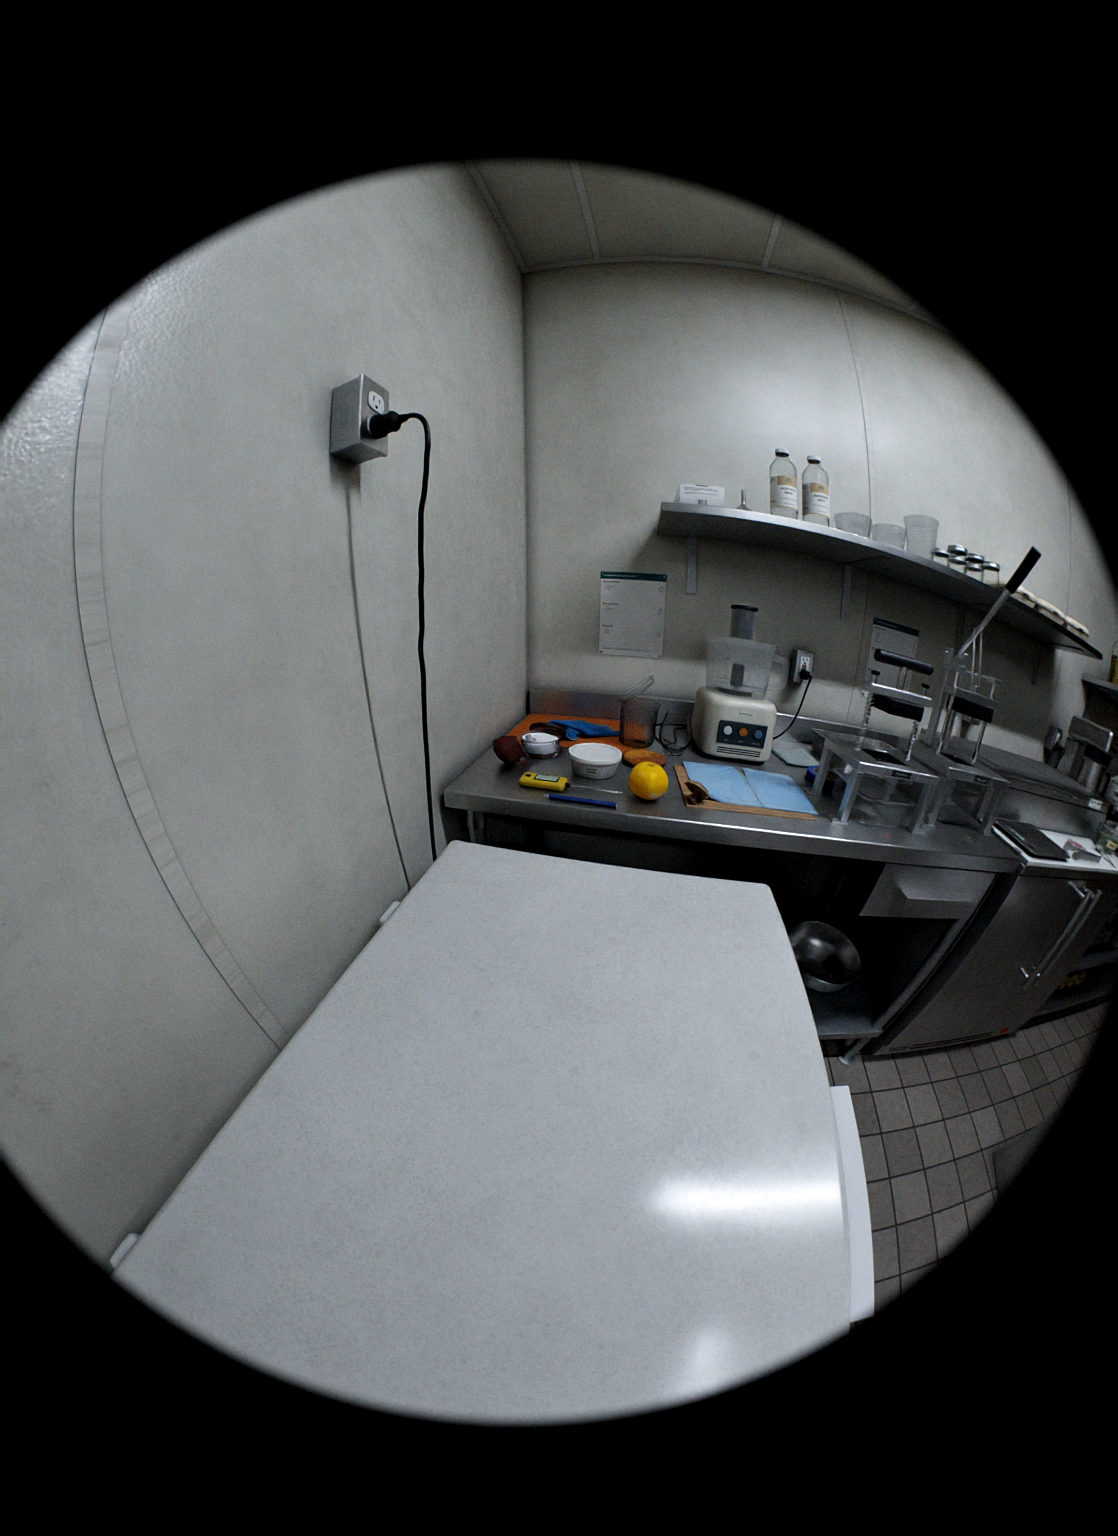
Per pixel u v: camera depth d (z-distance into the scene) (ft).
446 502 1.970
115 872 0.639
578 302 2.004
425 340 1.222
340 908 1.628
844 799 1.892
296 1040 0.974
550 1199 0.595
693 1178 0.595
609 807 2.212
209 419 0.554
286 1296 0.265
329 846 1.534
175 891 0.823
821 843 1.816
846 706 3.228
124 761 0.654
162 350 0.287
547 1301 0.349
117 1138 0.431
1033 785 1.438
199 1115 0.754
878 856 1.705
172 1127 0.634
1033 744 2.127
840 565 2.645
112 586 0.519
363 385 0.883
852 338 1.183
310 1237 0.431
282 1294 0.266
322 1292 0.305
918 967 2.044
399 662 1.872
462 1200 0.591
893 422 1.566
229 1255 0.308
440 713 2.399
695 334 1.908
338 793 1.563
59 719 0.465
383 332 0.950
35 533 0.273
